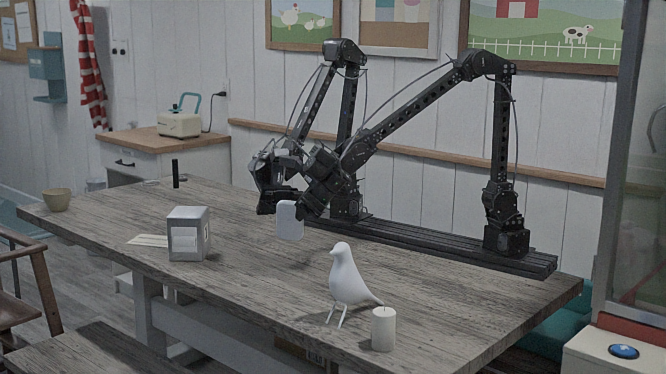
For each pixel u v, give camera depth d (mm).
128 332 3093
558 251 2212
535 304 1652
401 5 2498
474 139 2404
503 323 1547
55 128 4552
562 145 2189
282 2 2904
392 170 2616
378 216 2705
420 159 2517
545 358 1975
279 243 2071
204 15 3285
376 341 1407
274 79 3037
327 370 2527
